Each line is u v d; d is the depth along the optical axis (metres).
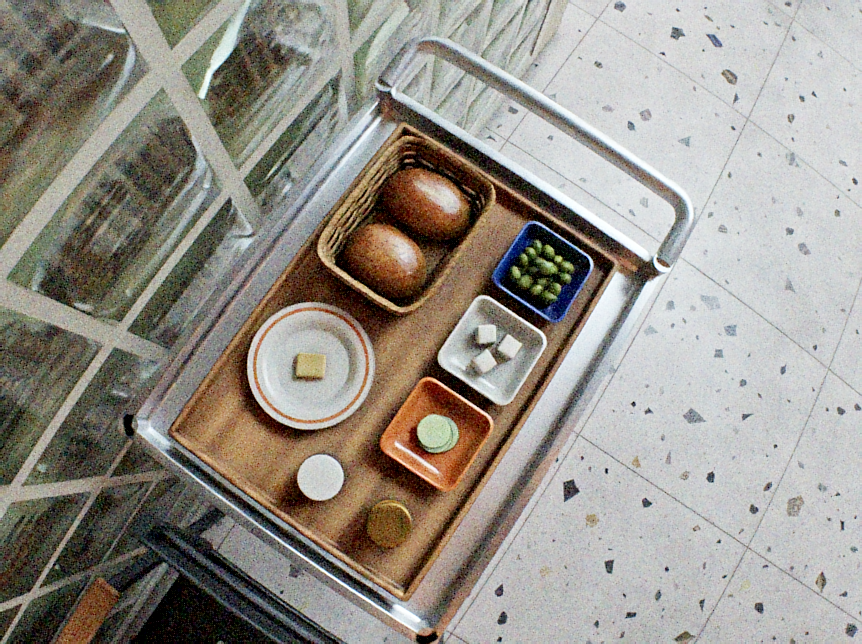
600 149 0.635
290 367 0.611
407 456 0.598
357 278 0.624
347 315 0.615
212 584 0.591
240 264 0.611
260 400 0.590
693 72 1.685
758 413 1.468
